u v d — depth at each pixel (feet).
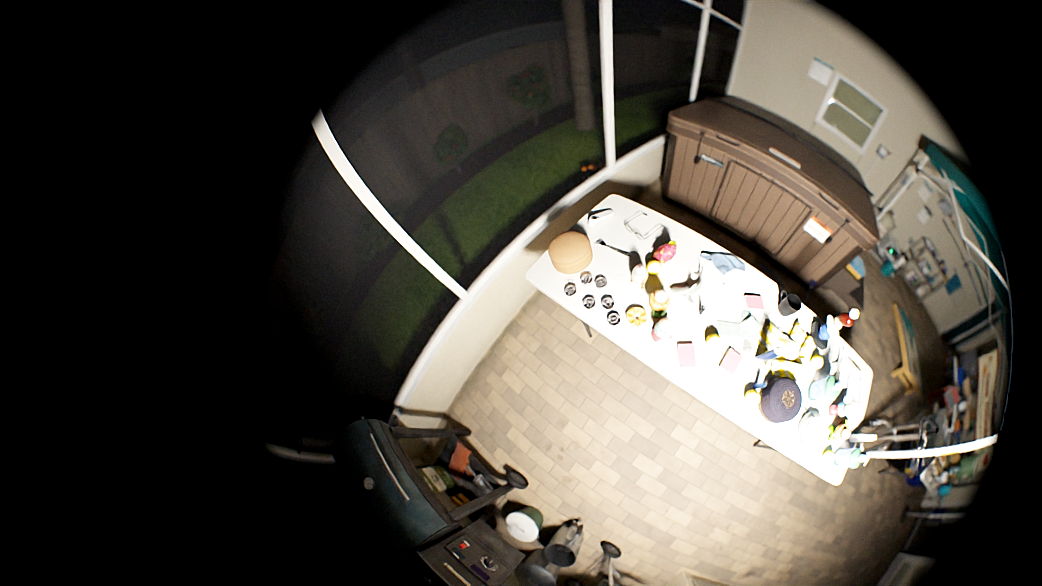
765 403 2.456
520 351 5.280
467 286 5.838
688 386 2.694
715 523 4.002
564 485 4.313
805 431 2.471
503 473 4.311
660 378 5.138
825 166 3.901
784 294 3.149
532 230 4.536
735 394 2.661
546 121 9.868
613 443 4.662
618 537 3.916
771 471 4.376
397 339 5.267
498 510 3.970
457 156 6.924
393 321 5.465
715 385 2.699
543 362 5.208
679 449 4.627
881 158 3.964
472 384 4.969
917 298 6.518
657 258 3.134
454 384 4.655
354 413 4.179
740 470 4.429
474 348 4.798
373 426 1.845
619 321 2.948
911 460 3.151
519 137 9.157
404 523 1.187
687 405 4.945
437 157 6.120
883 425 4.486
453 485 3.370
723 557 3.636
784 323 2.986
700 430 4.762
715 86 15.718
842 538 3.270
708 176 5.240
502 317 5.199
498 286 4.510
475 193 7.346
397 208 5.835
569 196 4.817
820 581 2.685
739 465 4.471
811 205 3.941
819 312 5.793
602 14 1.231
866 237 3.270
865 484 3.865
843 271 4.971
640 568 3.605
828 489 4.030
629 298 3.056
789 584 2.944
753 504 4.115
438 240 6.590
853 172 4.314
